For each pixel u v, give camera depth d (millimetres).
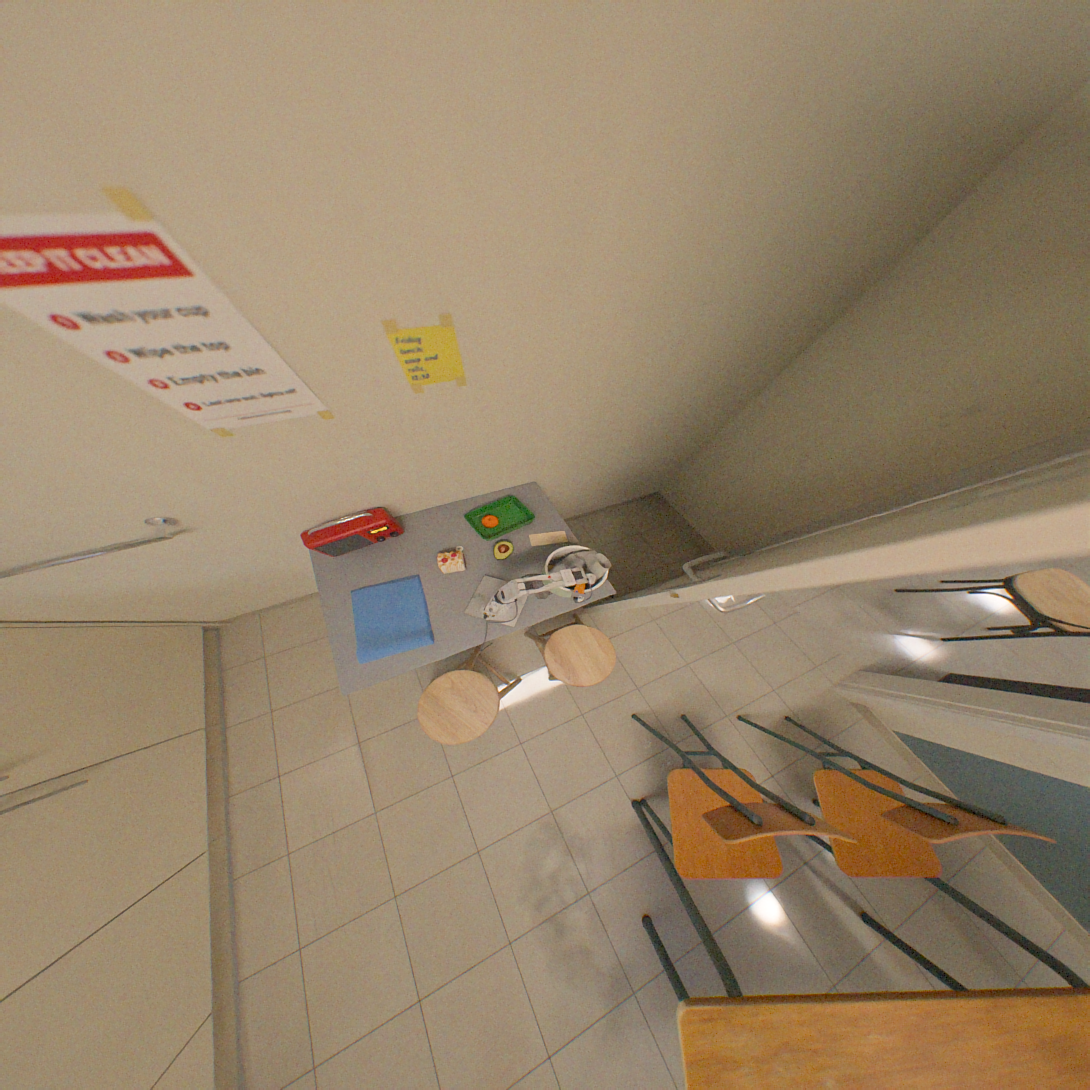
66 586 776
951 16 357
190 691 1147
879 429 894
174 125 254
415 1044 885
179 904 853
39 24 204
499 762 1243
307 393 513
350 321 436
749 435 1255
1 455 441
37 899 665
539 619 885
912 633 1647
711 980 980
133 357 387
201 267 335
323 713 1294
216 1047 825
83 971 673
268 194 305
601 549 1806
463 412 688
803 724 1383
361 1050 874
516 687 1391
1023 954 1051
